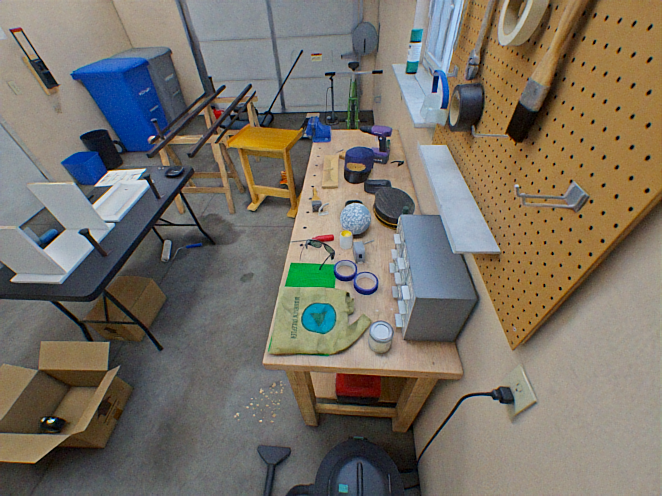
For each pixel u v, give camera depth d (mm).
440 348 902
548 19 472
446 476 986
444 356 883
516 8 533
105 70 3316
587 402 412
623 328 360
